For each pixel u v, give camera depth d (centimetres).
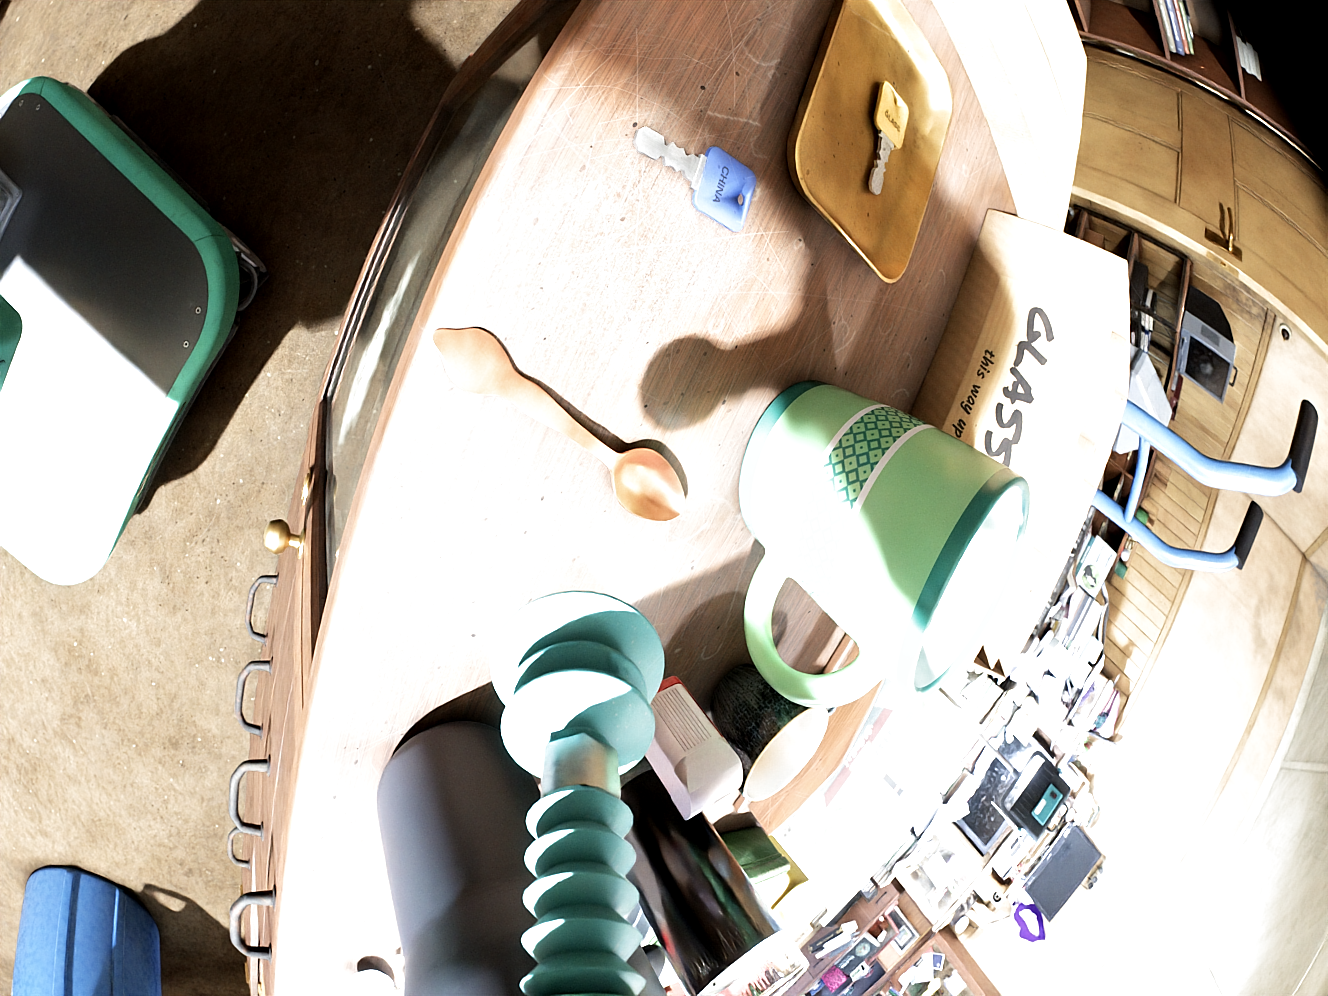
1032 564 25.6
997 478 13.6
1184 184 41.9
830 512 17.8
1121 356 19.3
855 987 330.9
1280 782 82.8
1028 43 16.4
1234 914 82.6
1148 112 43.9
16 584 57.3
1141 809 189.2
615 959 5.6
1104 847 206.9
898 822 32.2
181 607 81.2
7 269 24.2
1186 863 147.5
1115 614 227.5
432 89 59.2
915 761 31.9
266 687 57.9
